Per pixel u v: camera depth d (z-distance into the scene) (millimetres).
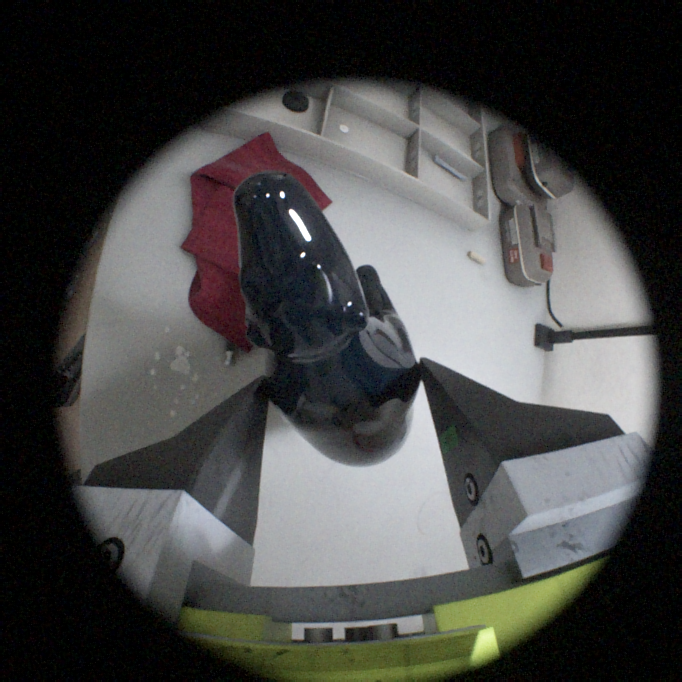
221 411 76
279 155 206
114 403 168
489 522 50
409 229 272
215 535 53
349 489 256
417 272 279
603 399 321
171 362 186
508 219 320
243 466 73
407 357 93
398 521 285
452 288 301
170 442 62
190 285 187
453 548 328
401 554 290
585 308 352
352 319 54
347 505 256
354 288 53
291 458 231
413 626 310
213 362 200
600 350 329
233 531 61
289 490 231
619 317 302
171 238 179
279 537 228
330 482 248
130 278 168
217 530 54
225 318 196
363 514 265
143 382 178
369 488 266
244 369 211
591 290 342
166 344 184
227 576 54
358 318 54
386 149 253
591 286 342
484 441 51
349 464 115
